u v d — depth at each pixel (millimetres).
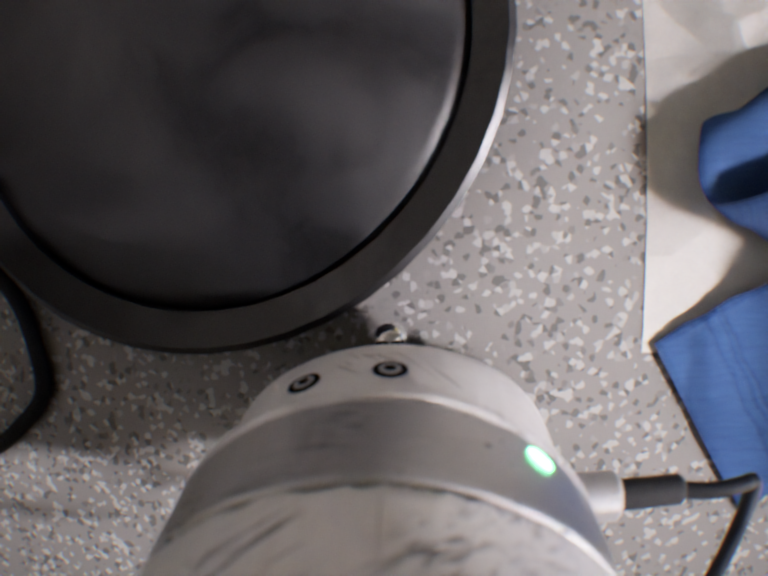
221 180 163
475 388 122
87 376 193
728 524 179
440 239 176
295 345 184
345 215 161
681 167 166
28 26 163
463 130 153
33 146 168
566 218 171
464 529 62
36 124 167
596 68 165
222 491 75
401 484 69
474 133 151
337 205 161
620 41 163
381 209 161
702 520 179
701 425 173
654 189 167
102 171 166
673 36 161
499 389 127
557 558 63
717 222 167
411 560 56
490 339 178
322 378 126
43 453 199
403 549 58
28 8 162
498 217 173
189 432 192
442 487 69
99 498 199
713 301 170
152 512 198
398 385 118
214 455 90
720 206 151
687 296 170
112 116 164
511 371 179
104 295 171
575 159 169
